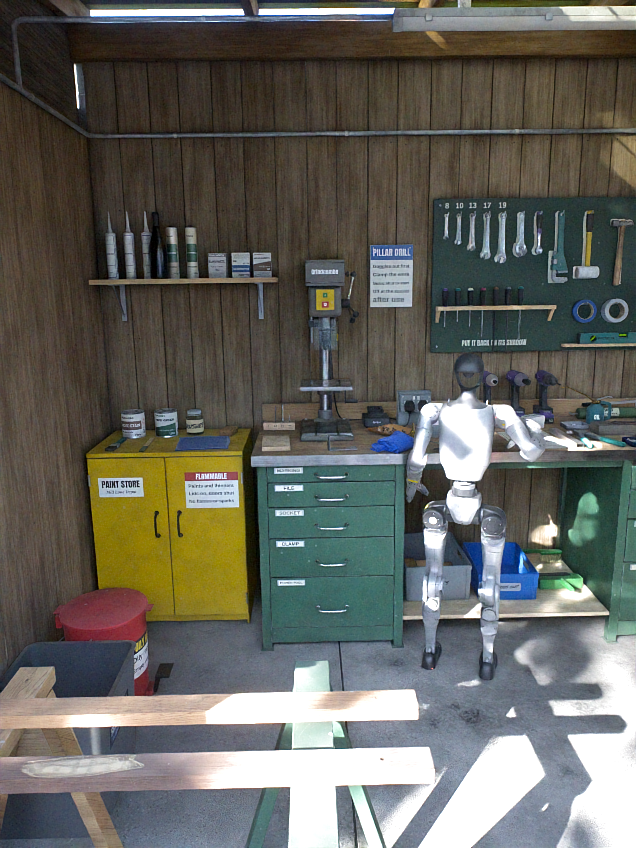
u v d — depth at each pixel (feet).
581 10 7.276
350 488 8.820
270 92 9.781
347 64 9.716
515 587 9.638
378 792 6.688
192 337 10.539
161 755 4.289
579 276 10.181
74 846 6.093
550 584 9.985
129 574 9.767
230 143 9.923
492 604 8.389
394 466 8.766
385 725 7.696
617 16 7.304
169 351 10.579
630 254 10.315
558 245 10.127
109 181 10.005
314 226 10.203
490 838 6.119
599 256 10.313
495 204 10.115
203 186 10.049
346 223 10.203
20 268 7.495
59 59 9.084
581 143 10.013
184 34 9.454
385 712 4.752
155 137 9.842
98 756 4.288
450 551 10.871
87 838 6.179
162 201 10.083
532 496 11.224
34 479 7.778
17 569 7.294
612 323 10.543
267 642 9.289
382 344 10.620
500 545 8.324
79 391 9.345
